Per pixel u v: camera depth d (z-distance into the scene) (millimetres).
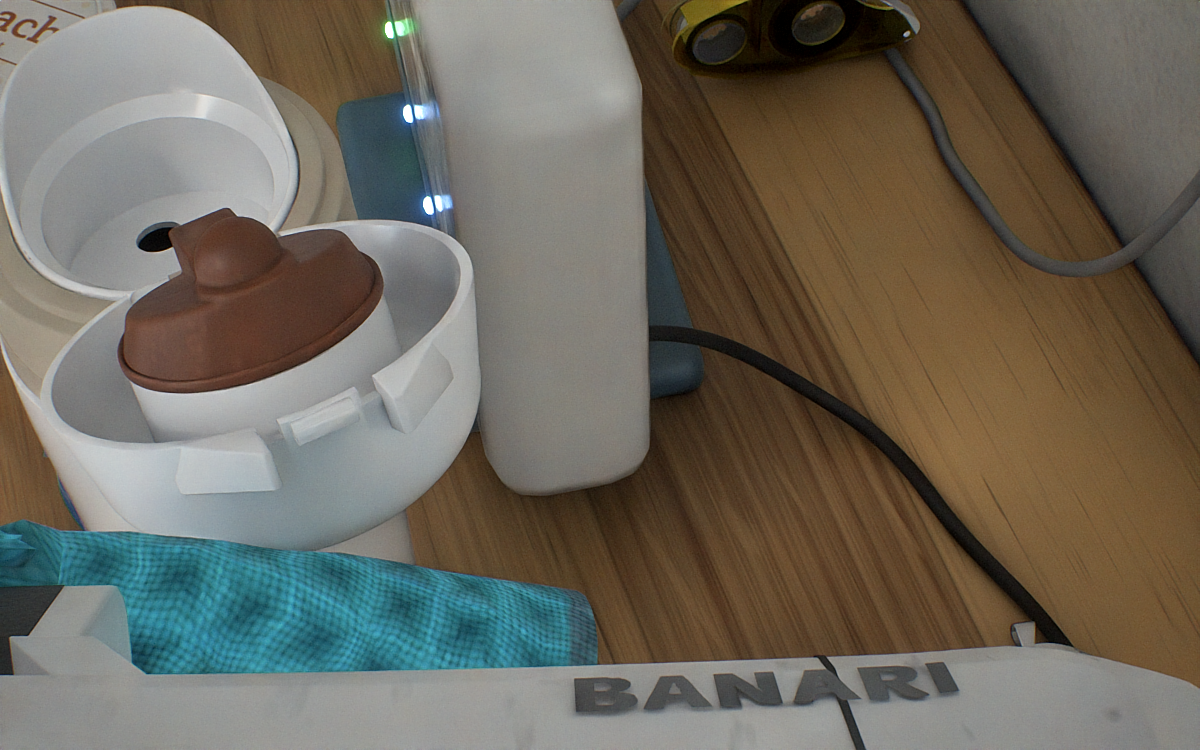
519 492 494
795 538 506
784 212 572
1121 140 549
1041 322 544
